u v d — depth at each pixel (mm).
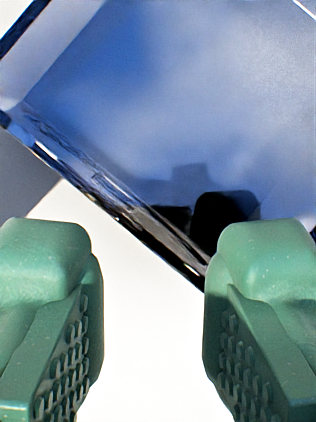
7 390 116
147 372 255
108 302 254
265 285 137
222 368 145
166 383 256
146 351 255
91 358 146
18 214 251
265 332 129
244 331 133
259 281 136
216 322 145
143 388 256
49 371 122
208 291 145
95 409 255
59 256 135
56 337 127
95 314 144
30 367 120
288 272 137
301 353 125
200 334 256
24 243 137
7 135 250
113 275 253
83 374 145
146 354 255
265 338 128
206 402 257
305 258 138
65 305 134
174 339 255
